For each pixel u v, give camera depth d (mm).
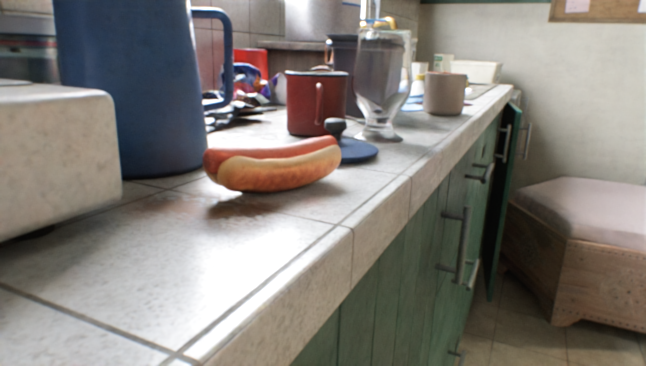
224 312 194
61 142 236
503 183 1642
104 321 185
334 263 270
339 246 274
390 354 505
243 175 321
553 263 1737
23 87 257
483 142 1154
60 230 271
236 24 1090
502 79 2521
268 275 228
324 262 255
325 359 310
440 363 1014
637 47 2225
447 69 2373
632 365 1540
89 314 189
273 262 242
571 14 2297
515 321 1771
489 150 1380
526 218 1925
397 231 404
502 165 1736
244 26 1120
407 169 449
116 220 290
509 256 2064
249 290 213
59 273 221
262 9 1179
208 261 240
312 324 253
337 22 1063
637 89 2267
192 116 399
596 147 2406
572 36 2330
